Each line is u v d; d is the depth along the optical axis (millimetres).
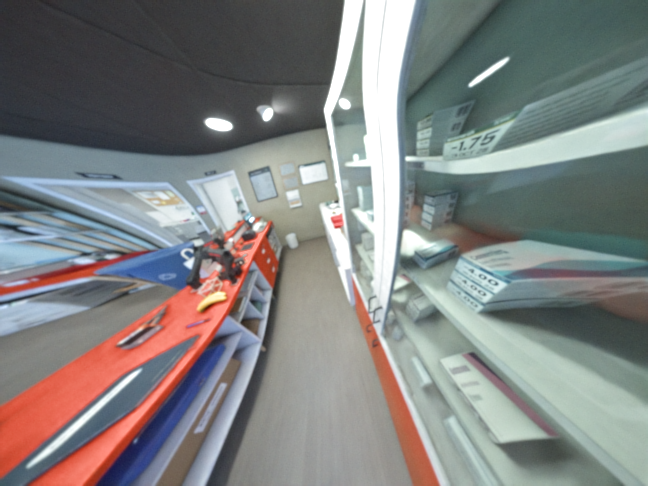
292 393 974
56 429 644
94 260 2368
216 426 848
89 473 533
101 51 830
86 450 570
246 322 1246
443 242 330
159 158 2008
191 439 788
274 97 1016
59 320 2393
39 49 901
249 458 885
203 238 3833
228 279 1017
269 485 829
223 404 891
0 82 1162
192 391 736
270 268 1912
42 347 2038
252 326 1202
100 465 537
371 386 930
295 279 2221
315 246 3056
